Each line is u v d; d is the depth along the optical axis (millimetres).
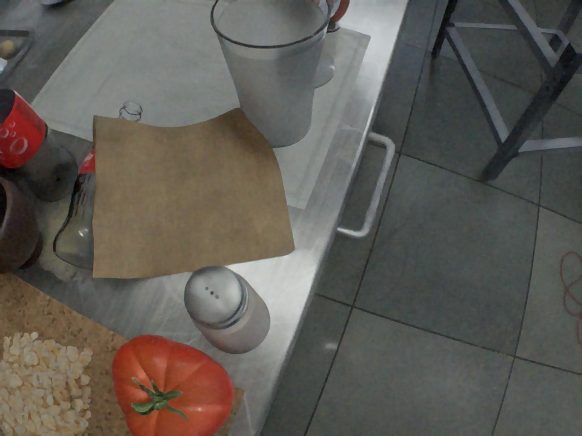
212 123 420
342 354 1158
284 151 412
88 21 510
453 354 1145
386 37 476
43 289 362
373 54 464
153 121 431
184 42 477
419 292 1222
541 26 1708
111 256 346
